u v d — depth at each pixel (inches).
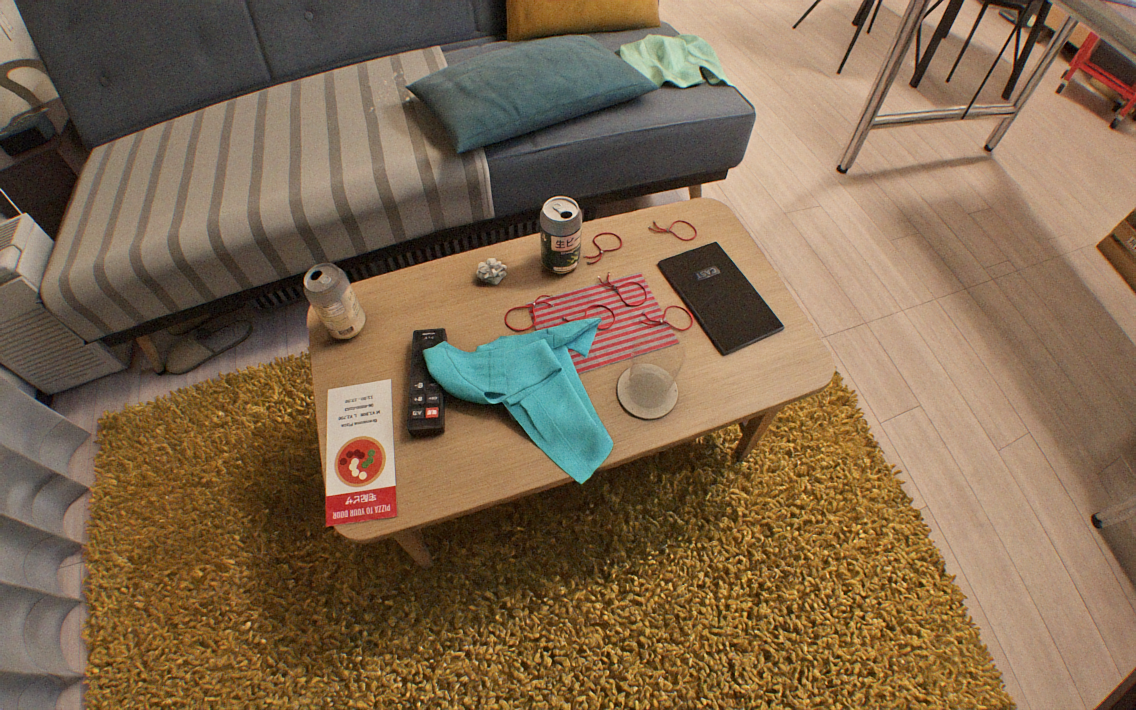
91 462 43.08
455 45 50.49
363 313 31.80
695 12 88.15
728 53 79.81
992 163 67.95
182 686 33.17
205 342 49.57
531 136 42.06
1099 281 56.15
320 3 44.17
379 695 34.33
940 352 49.81
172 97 44.28
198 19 40.88
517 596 37.88
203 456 43.01
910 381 48.02
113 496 40.76
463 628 36.58
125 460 42.51
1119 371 48.76
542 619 37.03
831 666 34.53
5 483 33.76
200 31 41.67
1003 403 46.69
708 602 37.21
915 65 78.42
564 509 40.92
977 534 40.03
